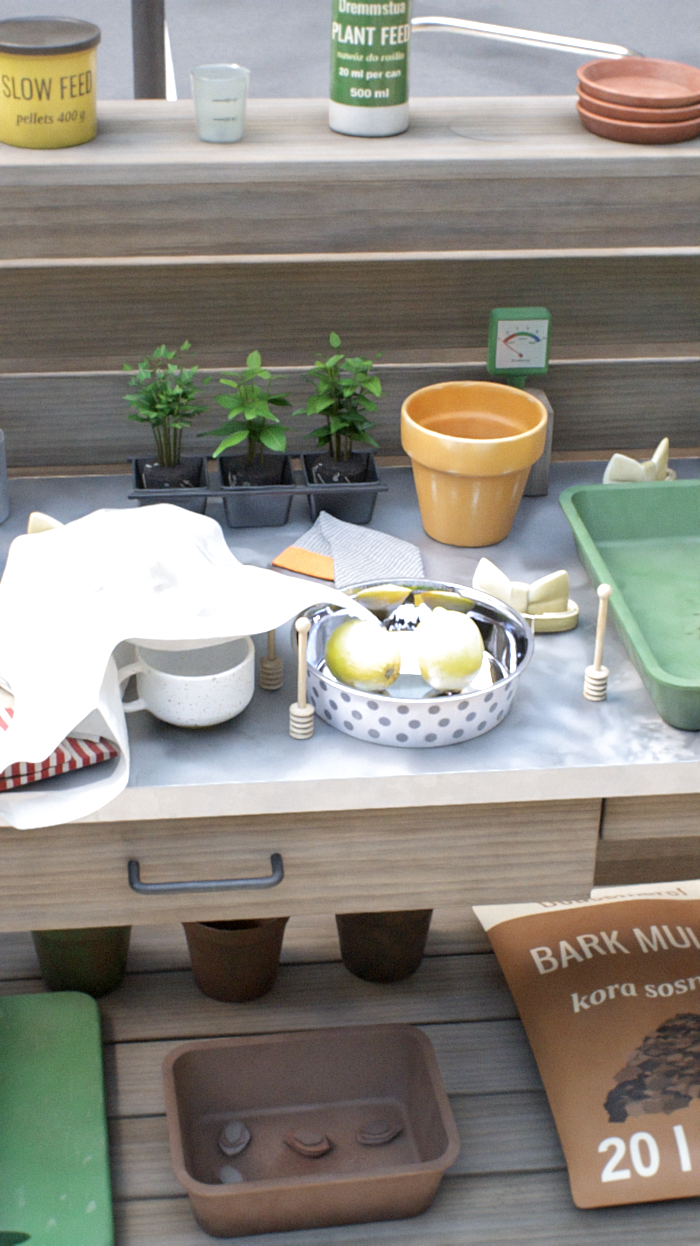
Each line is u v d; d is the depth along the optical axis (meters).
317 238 2.198
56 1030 2.229
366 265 2.048
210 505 2.058
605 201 2.214
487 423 2.029
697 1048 2.156
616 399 2.157
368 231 2.200
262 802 1.646
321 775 1.644
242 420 2.119
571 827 1.724
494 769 1.657
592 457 2.373
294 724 1.683
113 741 1.681
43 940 2.269
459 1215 2.045
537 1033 2.220
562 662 1.806
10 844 1.666
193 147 1.835
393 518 2.042
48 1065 2.180
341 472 2.002
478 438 2.035
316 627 1.777
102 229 2.165
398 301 2.072
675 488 1.986
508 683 1.687
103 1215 1.998
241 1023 2.287
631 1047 2.158
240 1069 2.135
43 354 2.057
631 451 2.375
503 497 1.957
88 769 1.644
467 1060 2.242
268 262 2.035
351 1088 2.167
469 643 1.707
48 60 1.776
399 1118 2.157
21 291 2.021
